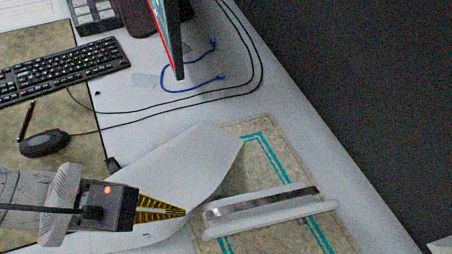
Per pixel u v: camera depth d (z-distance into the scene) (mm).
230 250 486
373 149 500
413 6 348
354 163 557
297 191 395
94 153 588
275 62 691
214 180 456
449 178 384
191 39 741
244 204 389
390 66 408
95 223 213
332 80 536
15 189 260
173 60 506
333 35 492
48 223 233
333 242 485
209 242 494
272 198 391
